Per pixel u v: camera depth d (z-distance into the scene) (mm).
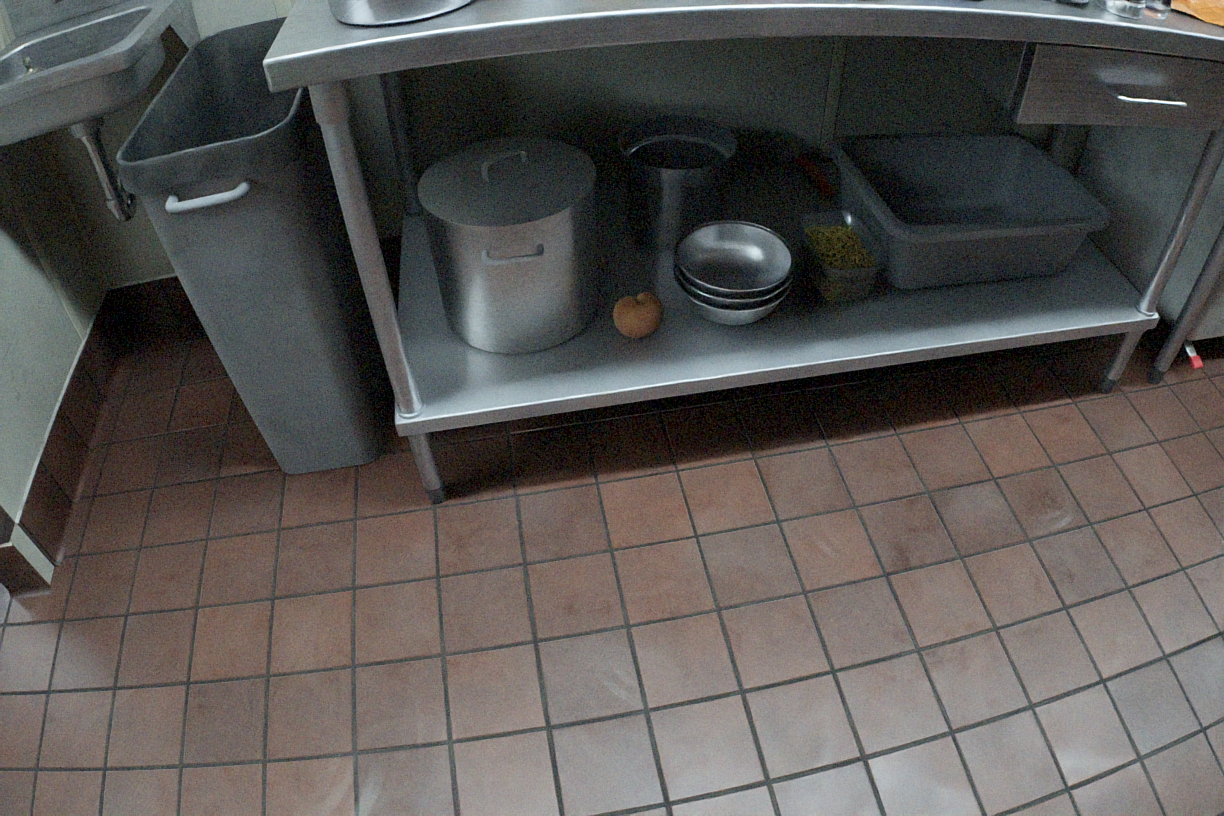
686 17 888
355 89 1586
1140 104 1039
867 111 1875
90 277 1684
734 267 1521
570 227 1291
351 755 1168
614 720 1221
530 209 1247
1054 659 1268
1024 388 1729
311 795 1115
